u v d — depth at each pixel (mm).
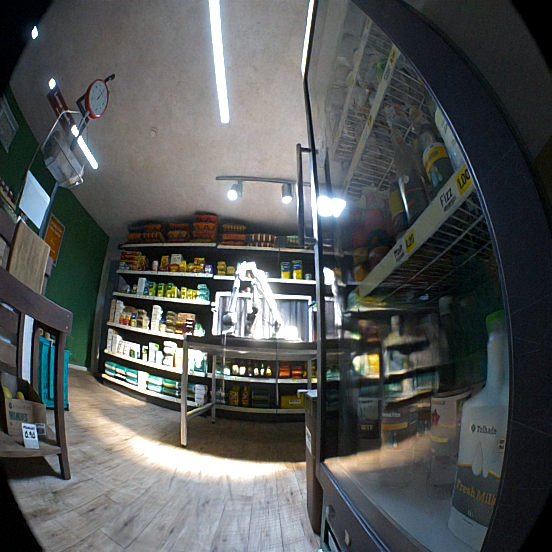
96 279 3160
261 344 1549
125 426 1261
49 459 279
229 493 847
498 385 124
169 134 1915
